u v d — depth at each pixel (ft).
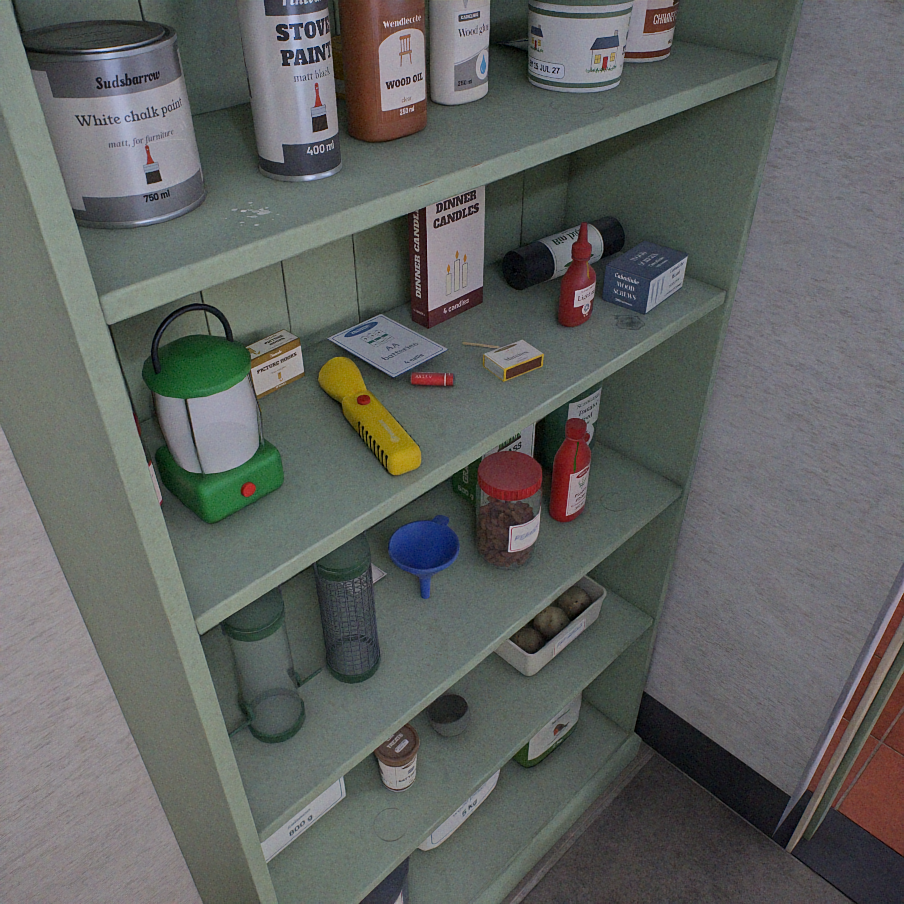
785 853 5.457
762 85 3.176
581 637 4.925
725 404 4.244
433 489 4.377
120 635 2.718
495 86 2.794
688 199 3.619
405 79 2.271
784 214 3.578
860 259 3.430
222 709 3.318
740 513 4.492
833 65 3.178
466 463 2.797
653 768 5.938
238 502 2.491
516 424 2.914
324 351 3.274
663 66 3.001
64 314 1.583
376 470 2.691
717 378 4.208
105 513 2.084
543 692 4.621
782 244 3.644
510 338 3.351
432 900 4.912
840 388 3.749
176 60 1.800
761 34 3.096
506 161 2.267
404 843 3.953
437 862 5.088
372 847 3.938
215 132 2.410
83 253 1.534
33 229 1.490
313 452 2.766
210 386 2.235
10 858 3.464
